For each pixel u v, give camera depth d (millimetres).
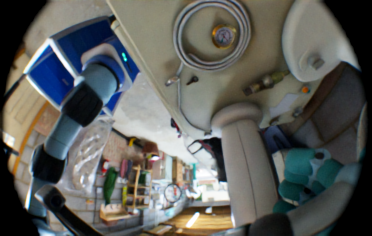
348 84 170
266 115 347
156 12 120
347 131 208
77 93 235
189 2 110
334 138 299
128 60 441
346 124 214
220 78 228
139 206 1925
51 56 384
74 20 474
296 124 664
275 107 307
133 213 1733
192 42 165
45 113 809
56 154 195
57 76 473
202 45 169
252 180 189
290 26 97
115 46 344
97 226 1045
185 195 5268
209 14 124
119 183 1843
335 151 286
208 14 124
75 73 338
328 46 75
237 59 182
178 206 4141
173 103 297
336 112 278
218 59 191
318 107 414
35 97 680
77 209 897
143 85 1213
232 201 205
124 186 1939
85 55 321
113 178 1609
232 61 188
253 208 160
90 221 986
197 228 2279
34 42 395
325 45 78
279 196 154
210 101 292
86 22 321
